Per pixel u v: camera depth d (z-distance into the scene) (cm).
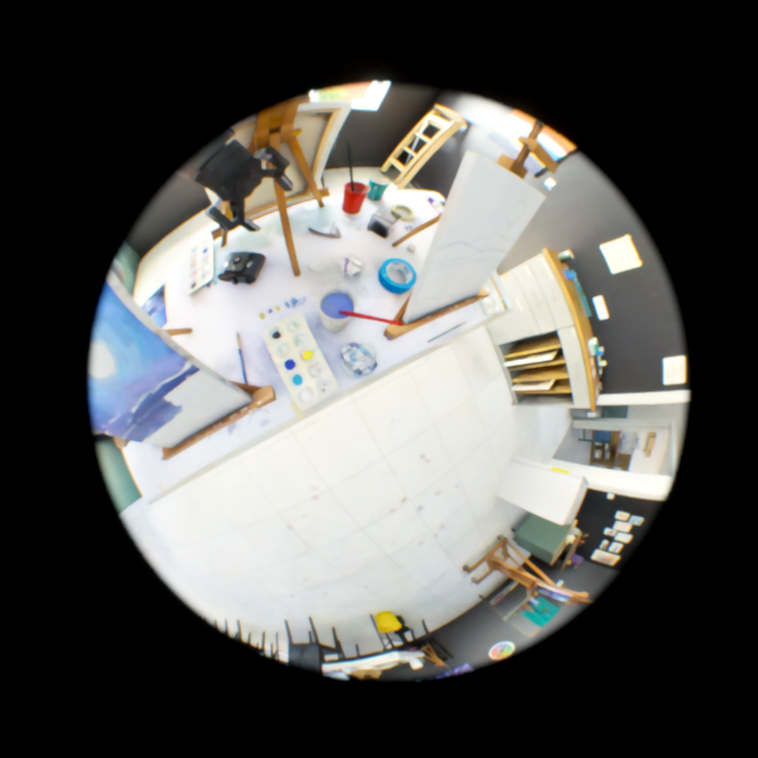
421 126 66.8
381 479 125.1
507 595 147.6
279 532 97.6
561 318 89.8
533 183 61.7
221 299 37.9
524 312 114.9
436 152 97.2
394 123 68.7
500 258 39.8
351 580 109.2
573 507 86.2
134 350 7.4
